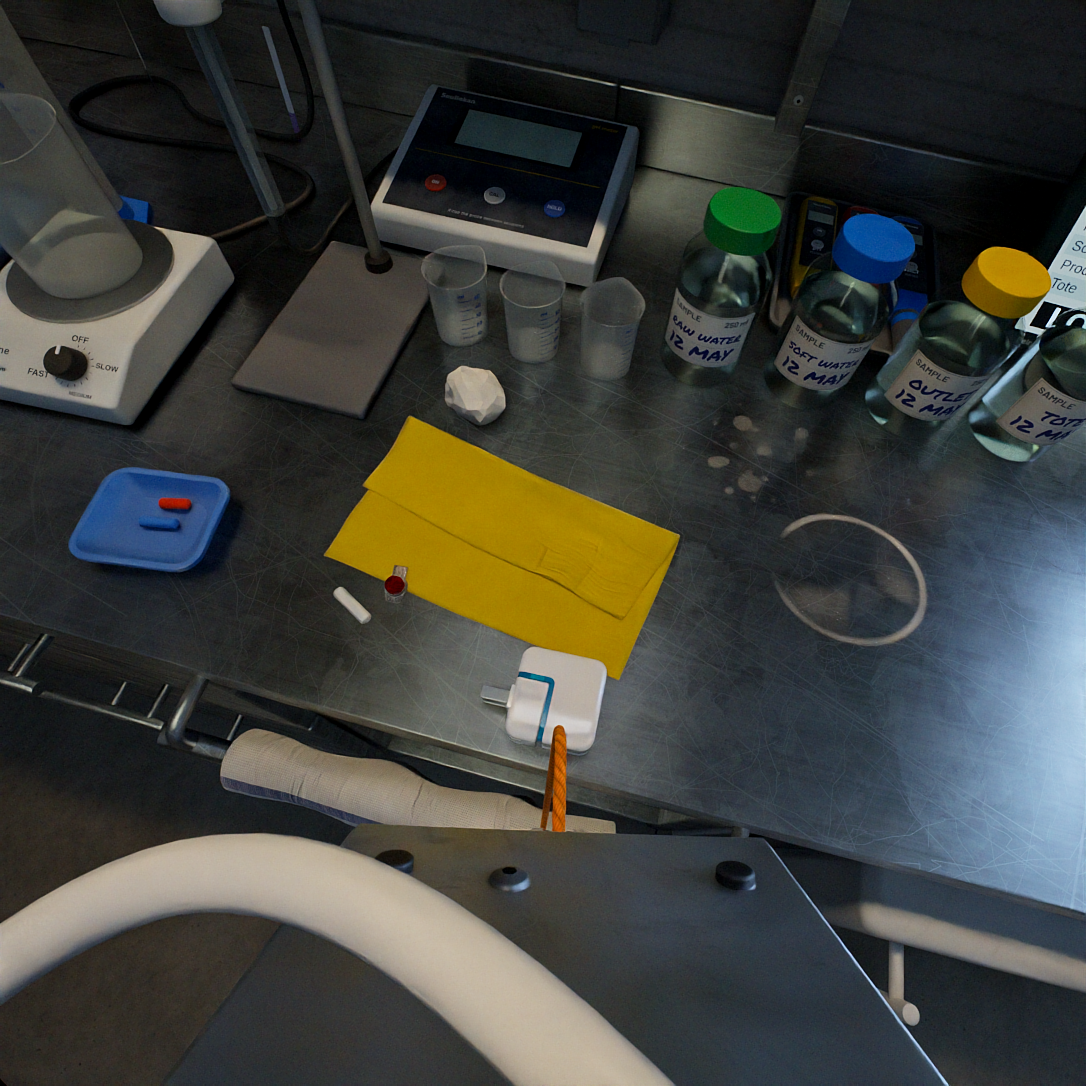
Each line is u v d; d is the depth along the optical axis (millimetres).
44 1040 907
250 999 65
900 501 431
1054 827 334
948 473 446
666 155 582
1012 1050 1001
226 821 1071
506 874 91
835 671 368
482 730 336
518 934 79
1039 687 373
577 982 71
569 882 93
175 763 1109
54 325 392
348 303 470
